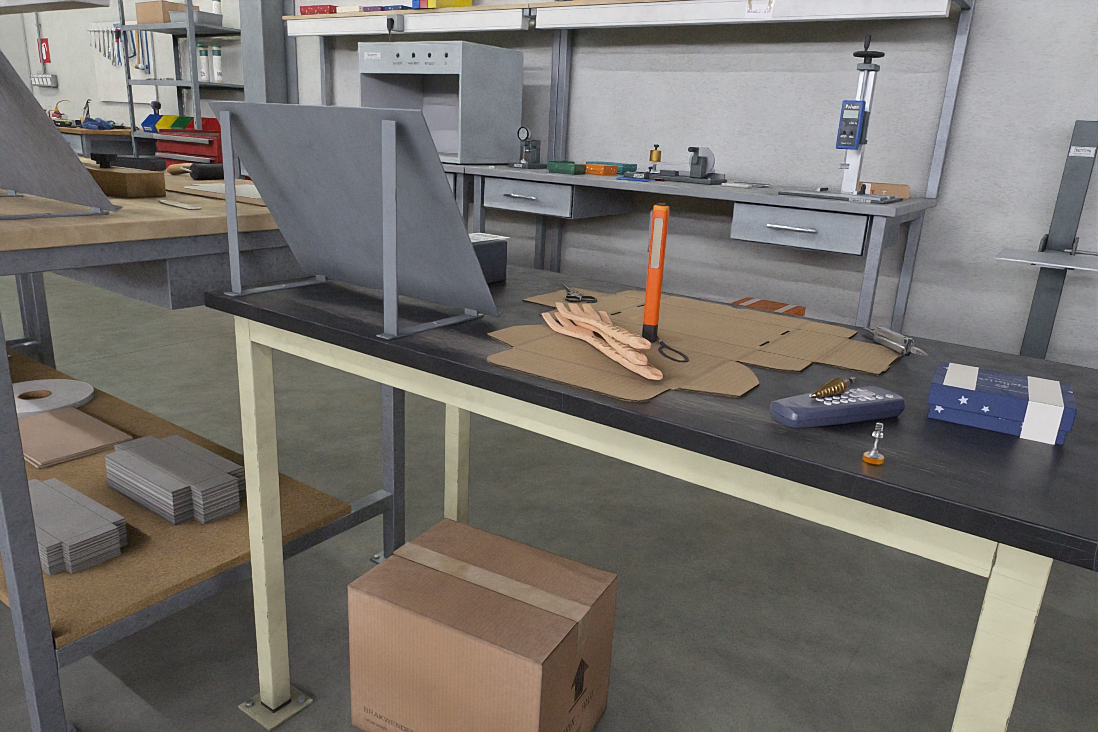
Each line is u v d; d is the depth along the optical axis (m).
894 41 2.969
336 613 1.736
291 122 1.069
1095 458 0.738
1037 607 0.639
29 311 2.939
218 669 1.542
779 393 0.877
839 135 2.642
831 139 3.176
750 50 3.289
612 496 2.370
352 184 1.091
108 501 1.726
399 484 1.891
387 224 0.977
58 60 6.706
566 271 4.078
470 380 0.918
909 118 2.995
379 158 1.016
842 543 2.168
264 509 1.313
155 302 1.404
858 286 3.235
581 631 1.285
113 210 1.239
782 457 0.709
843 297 3.280
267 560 1.342
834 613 1.841
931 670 1.659
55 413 2.155
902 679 1.625
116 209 1.240
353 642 1.359
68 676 1.501
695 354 1.004
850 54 3.068
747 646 1.703
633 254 3.824
